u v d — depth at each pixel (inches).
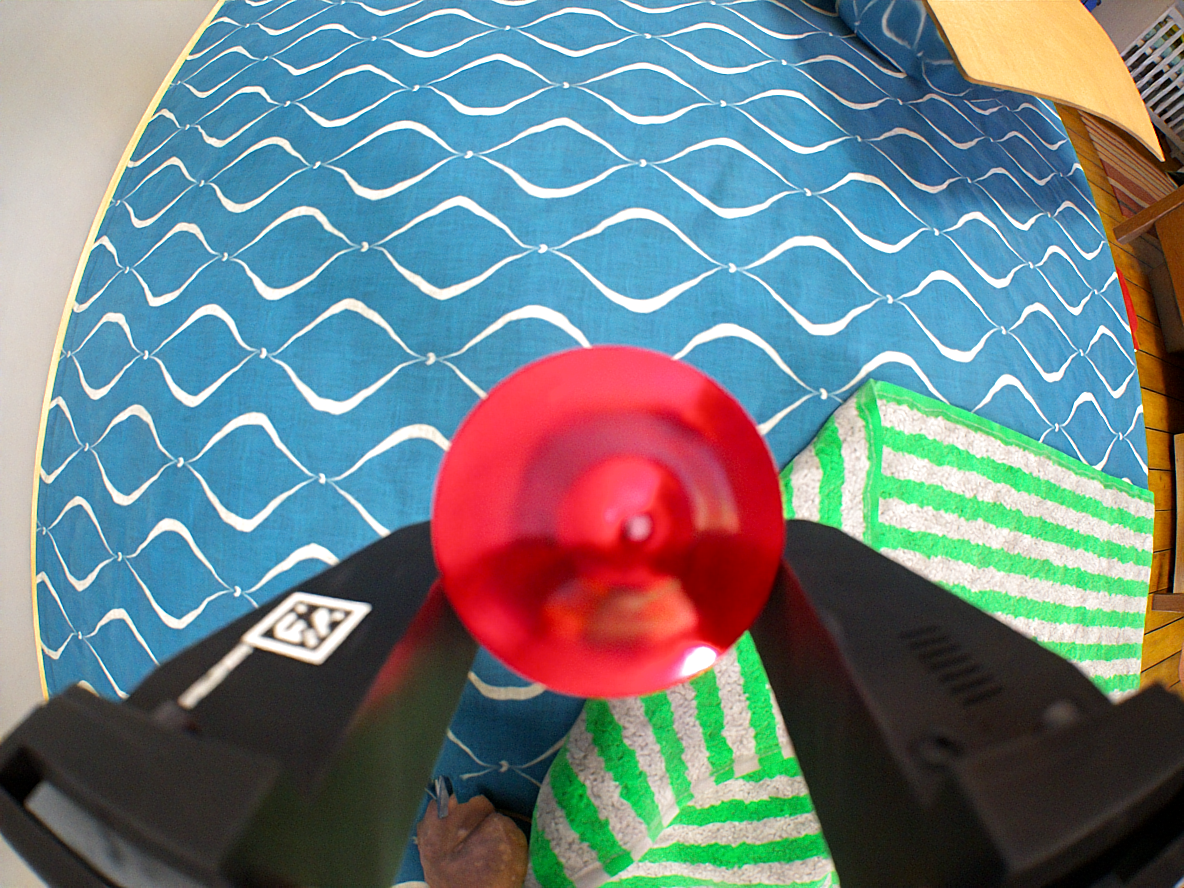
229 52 9.21
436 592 3.06
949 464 8.57
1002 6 5.79
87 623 6.87
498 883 5.47
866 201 9.51
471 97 9.21
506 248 8.71
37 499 7.13
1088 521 8.69
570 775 6.31
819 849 6.12
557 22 9.75
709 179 9.24
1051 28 6.06
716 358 8.68
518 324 8.52
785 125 9.66
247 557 7.55
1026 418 9.09
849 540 3.56
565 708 7.61
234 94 8.97
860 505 7.86
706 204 9.14
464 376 8.32
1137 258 50.43
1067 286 9.87
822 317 8.97
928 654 2.17
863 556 3.30
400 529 3.86
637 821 6.05
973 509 8.48
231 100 8.93
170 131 8.72
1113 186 52.46
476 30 9.57
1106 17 40.21
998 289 9.53
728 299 8.86
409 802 2.23
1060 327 9.61
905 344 9.04
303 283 8.36
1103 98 5.89
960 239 9.63
